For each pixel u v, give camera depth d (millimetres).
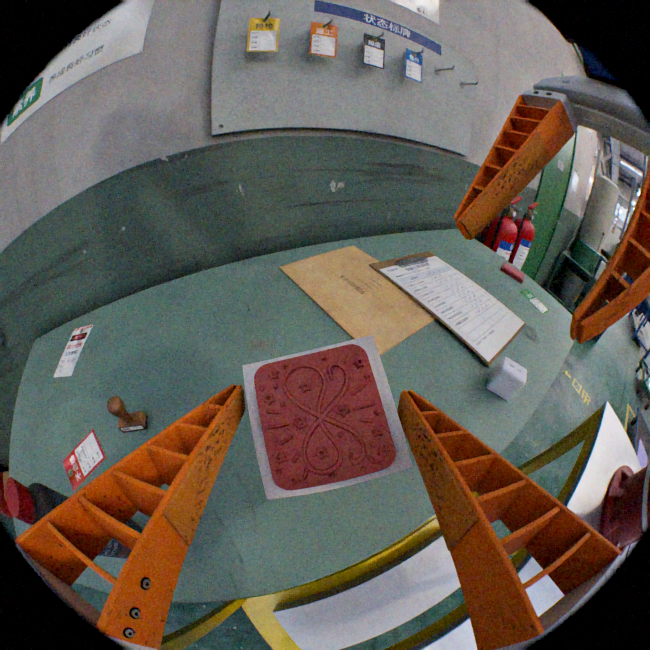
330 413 98
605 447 165
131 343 351
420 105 443
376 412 95
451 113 481
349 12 190
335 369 106
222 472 227
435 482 63
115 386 284
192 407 283
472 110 485
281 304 441
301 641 240
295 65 290
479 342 379
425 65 344
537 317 459
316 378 105
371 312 429
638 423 625
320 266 533
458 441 75
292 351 364
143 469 54
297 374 106
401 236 701
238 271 518
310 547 174
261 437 98
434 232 763
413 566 473
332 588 478
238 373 329
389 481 231
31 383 227
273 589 131
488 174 88
